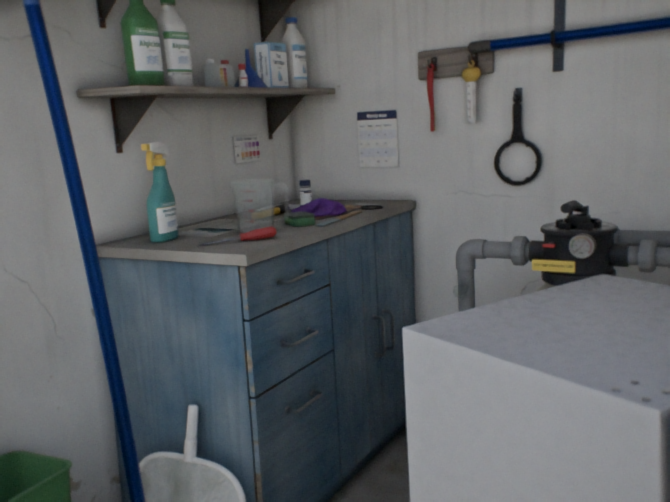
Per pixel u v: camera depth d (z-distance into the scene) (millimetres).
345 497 2280
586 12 2214
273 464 1899
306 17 2680
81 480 2004
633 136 2213
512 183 2399
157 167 1982
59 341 1913
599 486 839
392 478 2378
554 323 1067
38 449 1881
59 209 1892
